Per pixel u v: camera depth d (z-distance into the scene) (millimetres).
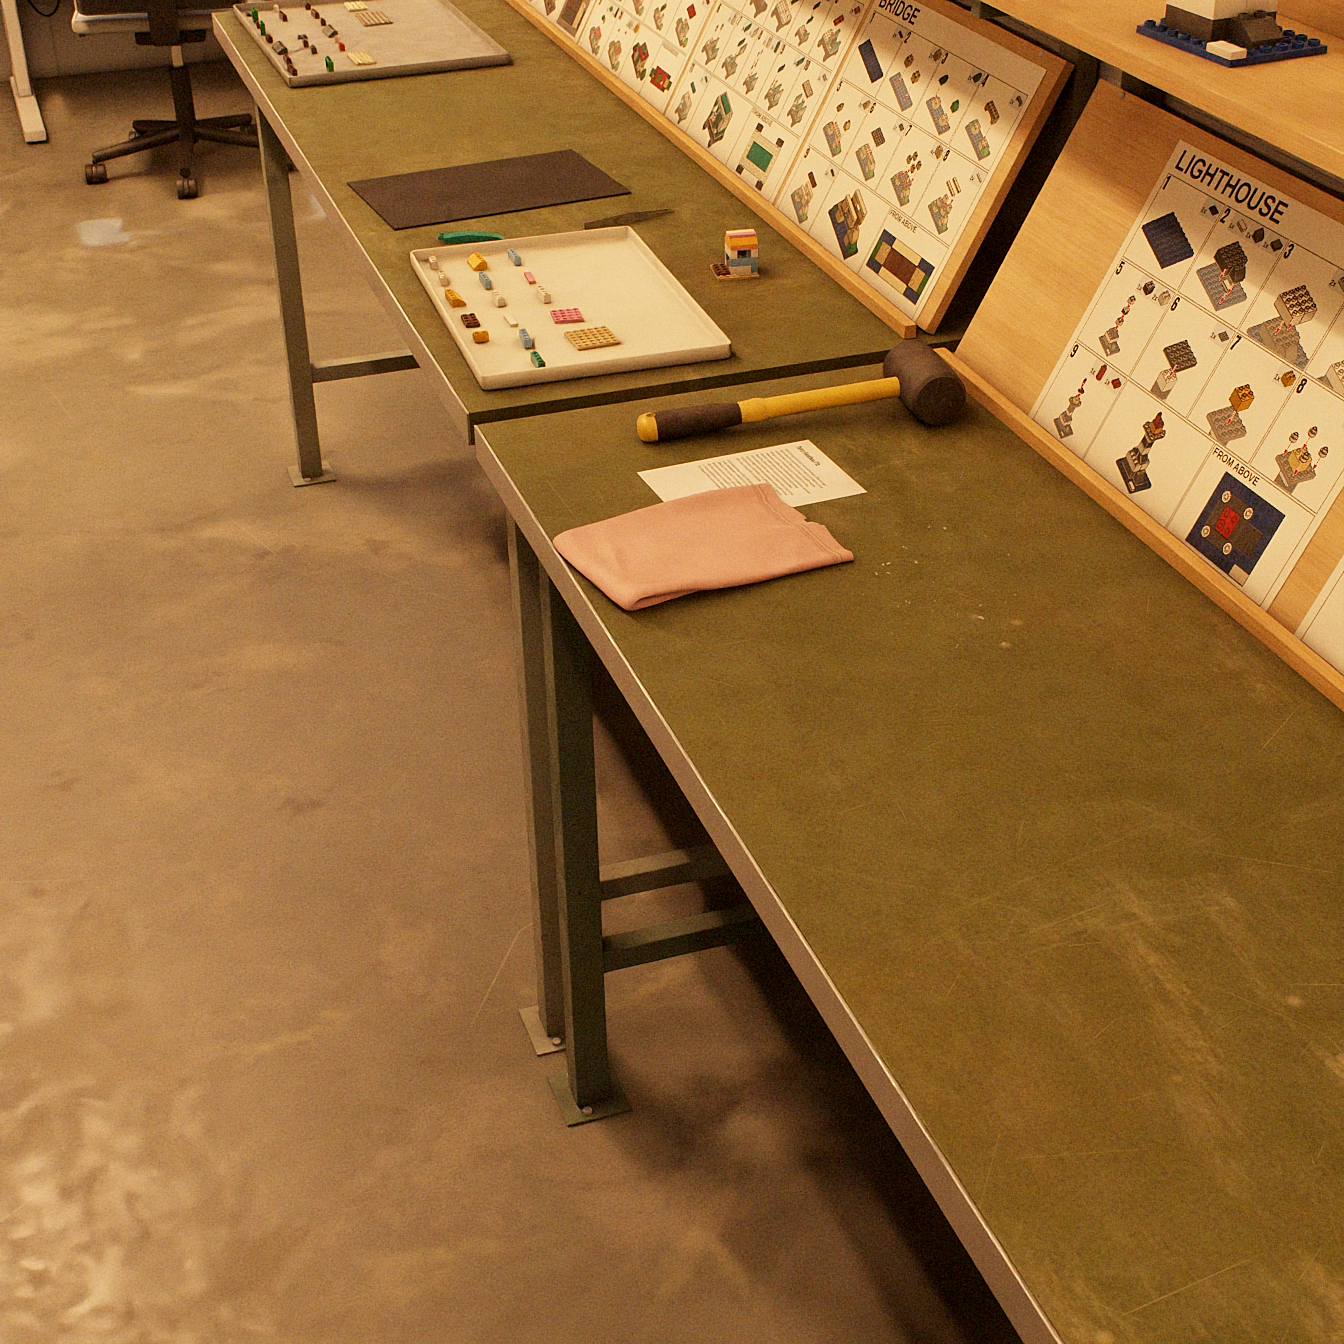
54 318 4695
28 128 5855
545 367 2132
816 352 2201
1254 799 1476
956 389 2011
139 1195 2347
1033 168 2335
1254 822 1452
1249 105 1556
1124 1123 1198
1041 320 2056
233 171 5612
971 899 1382
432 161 2801
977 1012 1283
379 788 3044
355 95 3087
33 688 3305
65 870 2883
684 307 2311
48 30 6404
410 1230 2295
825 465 1961
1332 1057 1243
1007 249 2432
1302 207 1774
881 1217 2299
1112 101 2045
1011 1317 1117
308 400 3869
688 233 2533
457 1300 2207
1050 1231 1127
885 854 1427
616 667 1684
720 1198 2328
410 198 2658
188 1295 2220
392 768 3089
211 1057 2545
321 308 4720
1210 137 1903
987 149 2213
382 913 2787
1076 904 1375
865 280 2361
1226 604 1704
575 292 2358
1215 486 1781
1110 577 1762
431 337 2256
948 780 1503
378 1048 2554
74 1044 2570
